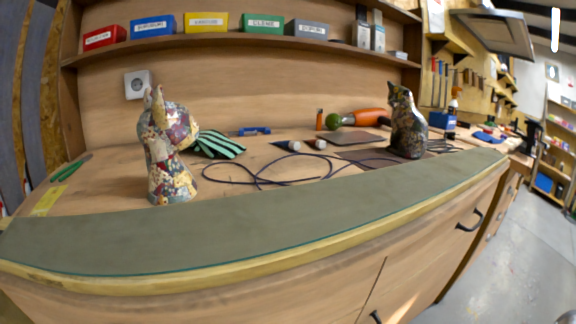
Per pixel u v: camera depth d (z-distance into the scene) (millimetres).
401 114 442
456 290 858
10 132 115
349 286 246
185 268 135
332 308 255
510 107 2081
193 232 175
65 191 241
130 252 138
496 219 727
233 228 186
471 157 405
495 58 1380
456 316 689
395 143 508
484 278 856
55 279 77
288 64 660
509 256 929
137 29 366
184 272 134
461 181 282
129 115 517
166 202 245
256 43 547
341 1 628
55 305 68
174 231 173
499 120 1801
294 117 737
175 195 249
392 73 842
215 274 137
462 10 787
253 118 682
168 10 453
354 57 738
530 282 567
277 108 702
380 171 319
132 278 116
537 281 516
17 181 145
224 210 213
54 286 76
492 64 1356
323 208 221
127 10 394
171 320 125
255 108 672
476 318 610
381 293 313
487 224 602
